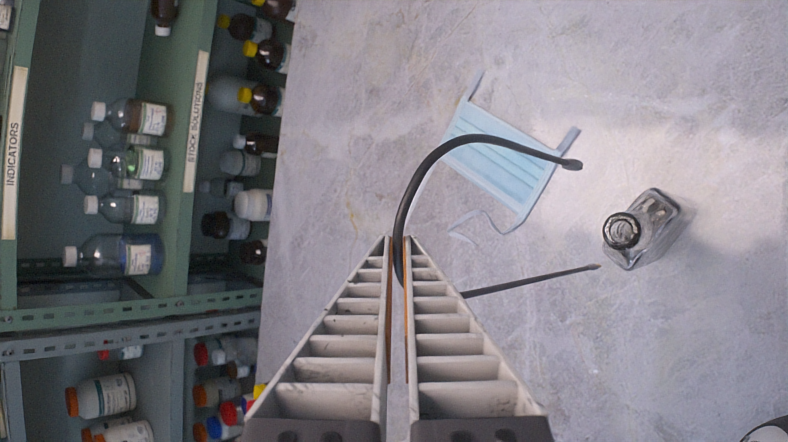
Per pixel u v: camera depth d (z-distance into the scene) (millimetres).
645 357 473
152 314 907
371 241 764
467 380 123
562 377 537
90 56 1070
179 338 959
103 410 1050
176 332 951
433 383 112
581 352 523
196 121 928
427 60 695
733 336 413
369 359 122
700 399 429
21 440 724
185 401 1405
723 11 423
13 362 711
